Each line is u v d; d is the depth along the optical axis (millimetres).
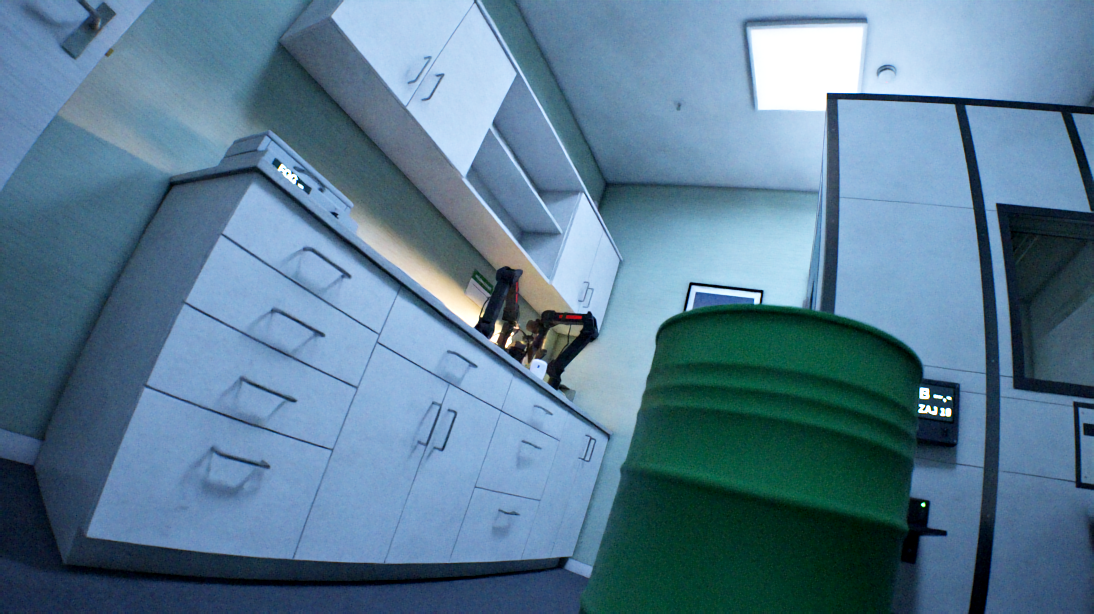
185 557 811
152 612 624
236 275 845
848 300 1278
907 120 1436
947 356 1081
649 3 2218
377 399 1216
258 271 888
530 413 1955
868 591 561
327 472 1082
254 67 1302
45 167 842
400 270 1228
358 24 1291
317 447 1052
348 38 1274
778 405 678
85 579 597
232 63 1235
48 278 879
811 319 716
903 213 1309
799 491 613
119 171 1006
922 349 1121
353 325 1126
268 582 982
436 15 1567
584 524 2681
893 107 1482
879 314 1219
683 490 702
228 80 1236
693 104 2757
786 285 2837
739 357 748
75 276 937
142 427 693
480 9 1764
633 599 665
